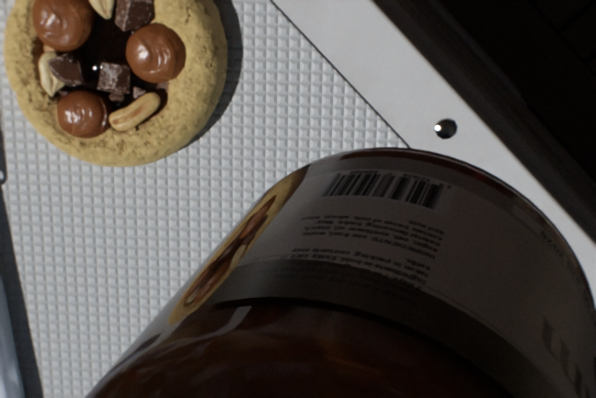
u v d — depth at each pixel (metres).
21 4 0.328
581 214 0.404
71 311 0.377
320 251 0.130
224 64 0.338
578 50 1.176
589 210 0.418
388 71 0.345
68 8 0.325
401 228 0.137
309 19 0.341
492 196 0.157
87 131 0.337
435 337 0.115
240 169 0.357
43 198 0.364
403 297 0.120
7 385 0.376
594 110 1.197
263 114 0.351
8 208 0.366
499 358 0.119
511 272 0.139
